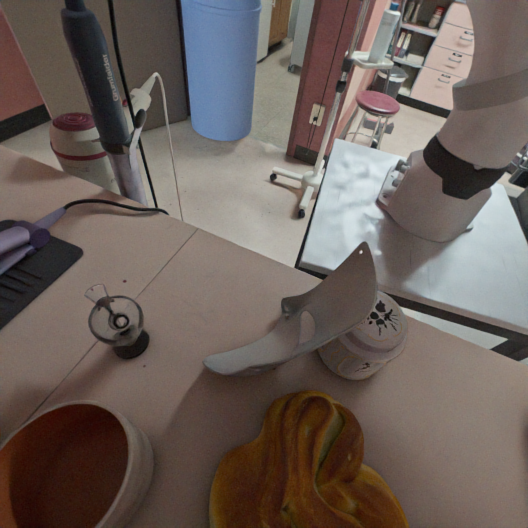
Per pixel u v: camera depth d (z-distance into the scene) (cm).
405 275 45.3
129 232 38.7
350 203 54.4
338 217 51.4
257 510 20.2
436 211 48.0
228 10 154.8
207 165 192.1
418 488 25.9
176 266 36.5
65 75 153.8
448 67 268.9
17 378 26.4
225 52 170.0
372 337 26.0
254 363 27.6
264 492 20.7
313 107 180.9
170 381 28.2
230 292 35.4
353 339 26.5
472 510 25.5
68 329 29.8
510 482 27.3
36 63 143.0
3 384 26.0
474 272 48.0
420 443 28.2
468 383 32.7
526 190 201.3
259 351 29.9
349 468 22.2
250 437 26.3
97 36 28.8
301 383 30.0
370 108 179.0
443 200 46.5
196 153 198.5
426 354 34.2
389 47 281.7
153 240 38.5
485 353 35.5
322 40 158.0
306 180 179.1
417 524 24.3
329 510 20.1
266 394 28.8
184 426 26.1
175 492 23.2
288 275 38.3
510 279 48.3
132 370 28.3
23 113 181.1
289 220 171.2
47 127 191.3
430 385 31.9
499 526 25.1
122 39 161.7
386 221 52.8
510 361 35.3
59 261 34.1
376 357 26.5
